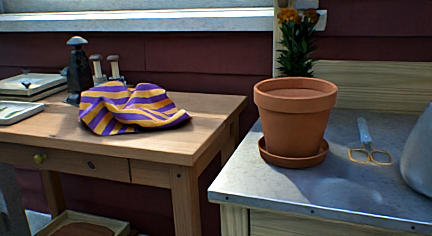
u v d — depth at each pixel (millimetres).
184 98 978
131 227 1333
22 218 1369
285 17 701
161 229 1287
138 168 741
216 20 908
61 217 1299
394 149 631
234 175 568
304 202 490
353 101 829
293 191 517
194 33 990
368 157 598
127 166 747
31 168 1408
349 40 870
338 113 815
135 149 688
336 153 626
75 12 1175
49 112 913
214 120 807
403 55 839
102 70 1146
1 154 871
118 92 899
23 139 785
